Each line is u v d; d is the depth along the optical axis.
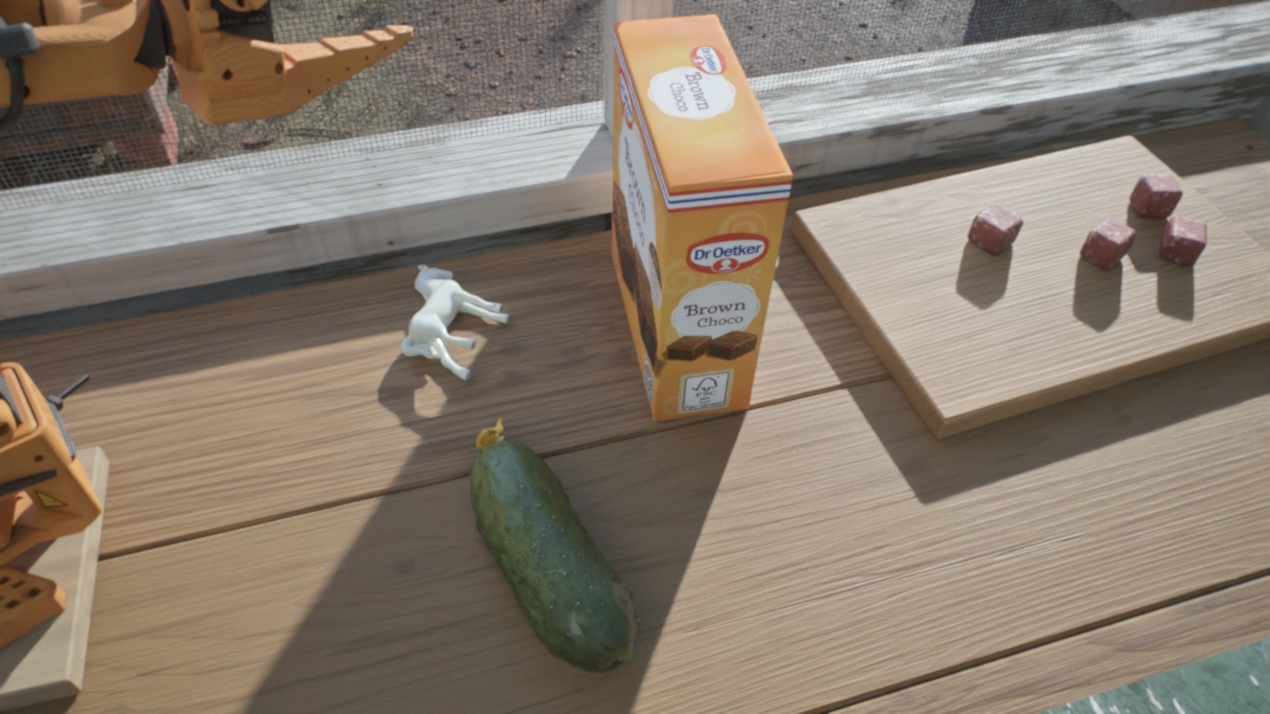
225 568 0.498
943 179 0.703
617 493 0.535
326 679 0.460
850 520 0.528
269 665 0.464
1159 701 0.463
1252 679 0.472
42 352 0.594
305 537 0.511
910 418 0.577
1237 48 0.804
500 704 0.454
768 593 0.497
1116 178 0.709
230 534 0.511
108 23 0.329
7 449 0.402
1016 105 0.740
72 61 0.322
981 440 0.567
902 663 0.473
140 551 0.506
